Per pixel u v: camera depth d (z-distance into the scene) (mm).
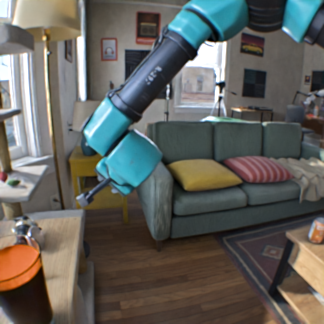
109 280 1252
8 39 645
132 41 3727
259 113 4856
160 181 1260
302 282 1089
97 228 1744
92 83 3817
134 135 382
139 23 3639
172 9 3675
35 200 1379
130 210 2028
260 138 2018
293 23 281
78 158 1565
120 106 356
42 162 1330
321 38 267
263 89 4660
